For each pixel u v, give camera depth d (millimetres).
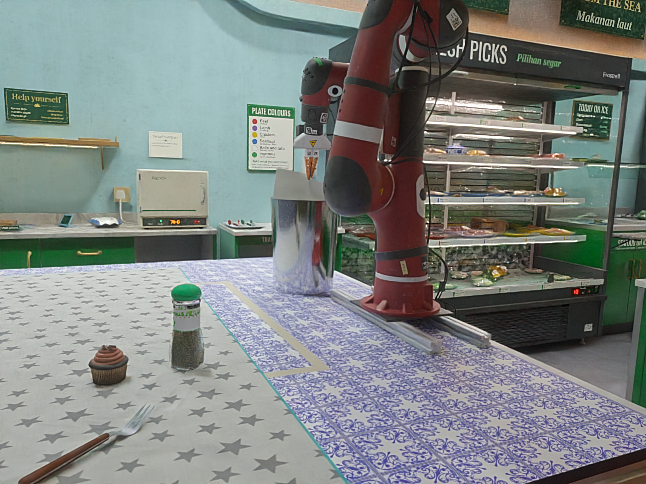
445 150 3618
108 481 611
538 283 3372
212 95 3068
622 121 3378
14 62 2651
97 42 2787
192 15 2960
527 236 3534
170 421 758
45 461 650
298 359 1025
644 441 745
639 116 4571
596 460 690
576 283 3418
